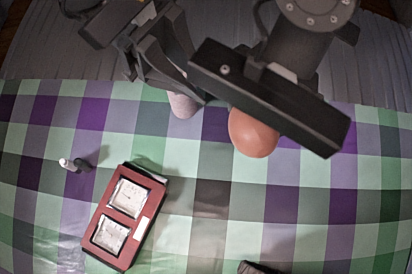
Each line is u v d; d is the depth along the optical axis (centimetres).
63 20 65.9
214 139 55.3
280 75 20.6
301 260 48.1
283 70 23.4
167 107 57.5
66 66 61.6
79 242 50.5
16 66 63.1
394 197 50.1
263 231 50.1
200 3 64.9
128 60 33.6
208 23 63.1
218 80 20.3
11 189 53.7
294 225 50.1
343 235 48.9
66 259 49.5
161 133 56.0
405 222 48.2
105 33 21.7
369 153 53.2
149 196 49.0
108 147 55.6
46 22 66.2
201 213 51.5
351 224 49.4
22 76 62.2
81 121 57.4
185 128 56.1
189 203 52.1
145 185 49.6
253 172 53.2
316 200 51.2
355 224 49.3
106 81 59.8
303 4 17.3
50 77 61.0
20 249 49.9
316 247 48.6
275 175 52.9
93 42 22.3
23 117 58.4
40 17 67.1
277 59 26.1
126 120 57.1
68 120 57.6
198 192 52.6
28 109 58.9
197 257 49.3
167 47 34.7
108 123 57.0
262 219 50.7
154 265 49.0
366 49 60.4
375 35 61.7
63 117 57.9
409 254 45.5
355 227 49.1
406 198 49.7
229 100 21.8
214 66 20.5
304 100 20.0
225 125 56.0
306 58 25.1
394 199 50.0
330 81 59.4
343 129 19.4
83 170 51.9
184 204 52.1
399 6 140.8
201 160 54.3
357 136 54.3
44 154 55.7
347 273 46.5
